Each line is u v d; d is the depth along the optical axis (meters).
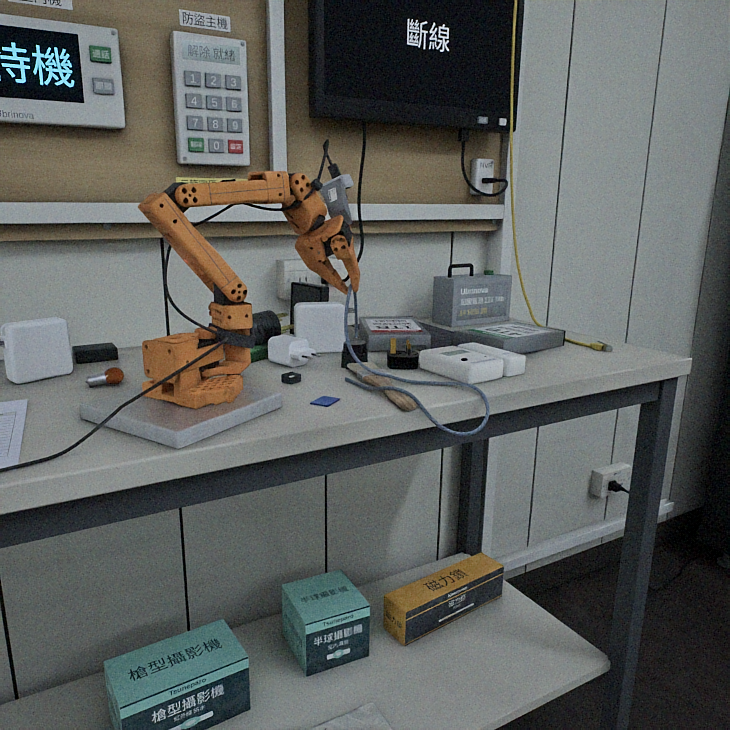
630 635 1.092
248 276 1.115
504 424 0.829
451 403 0.752
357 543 1.375
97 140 0.922
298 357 0.888
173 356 0.651
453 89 1.130
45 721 0.996
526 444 1.572
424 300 1.317
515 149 1.284
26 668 1.077
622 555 1.082
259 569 1.265
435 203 1.239
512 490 1.585
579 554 1.775
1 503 0.529
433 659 1.135
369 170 1.152
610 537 1.841
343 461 0.715
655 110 1.530
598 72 1.412
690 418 1.907
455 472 1.473
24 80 0.841
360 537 1.376
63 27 0.850
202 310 1.088
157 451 0.599
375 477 1.359
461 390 0.799
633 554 1.061
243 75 0.980
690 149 1.626
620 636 1.106
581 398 0.894
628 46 1.439
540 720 1.297
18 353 0.807
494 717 1.007
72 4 0.869
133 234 0.976
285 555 1.289
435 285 1.240
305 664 1.087
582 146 1.438
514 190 1.307
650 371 0.930
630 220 1.575
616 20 1.403
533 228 1.421
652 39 1.471
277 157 1.043
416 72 1.086
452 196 1.256
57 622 1.086
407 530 1.440
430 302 1.325
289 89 1.045
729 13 1.582
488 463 1.452
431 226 1.247
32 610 1.060
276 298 1.151
